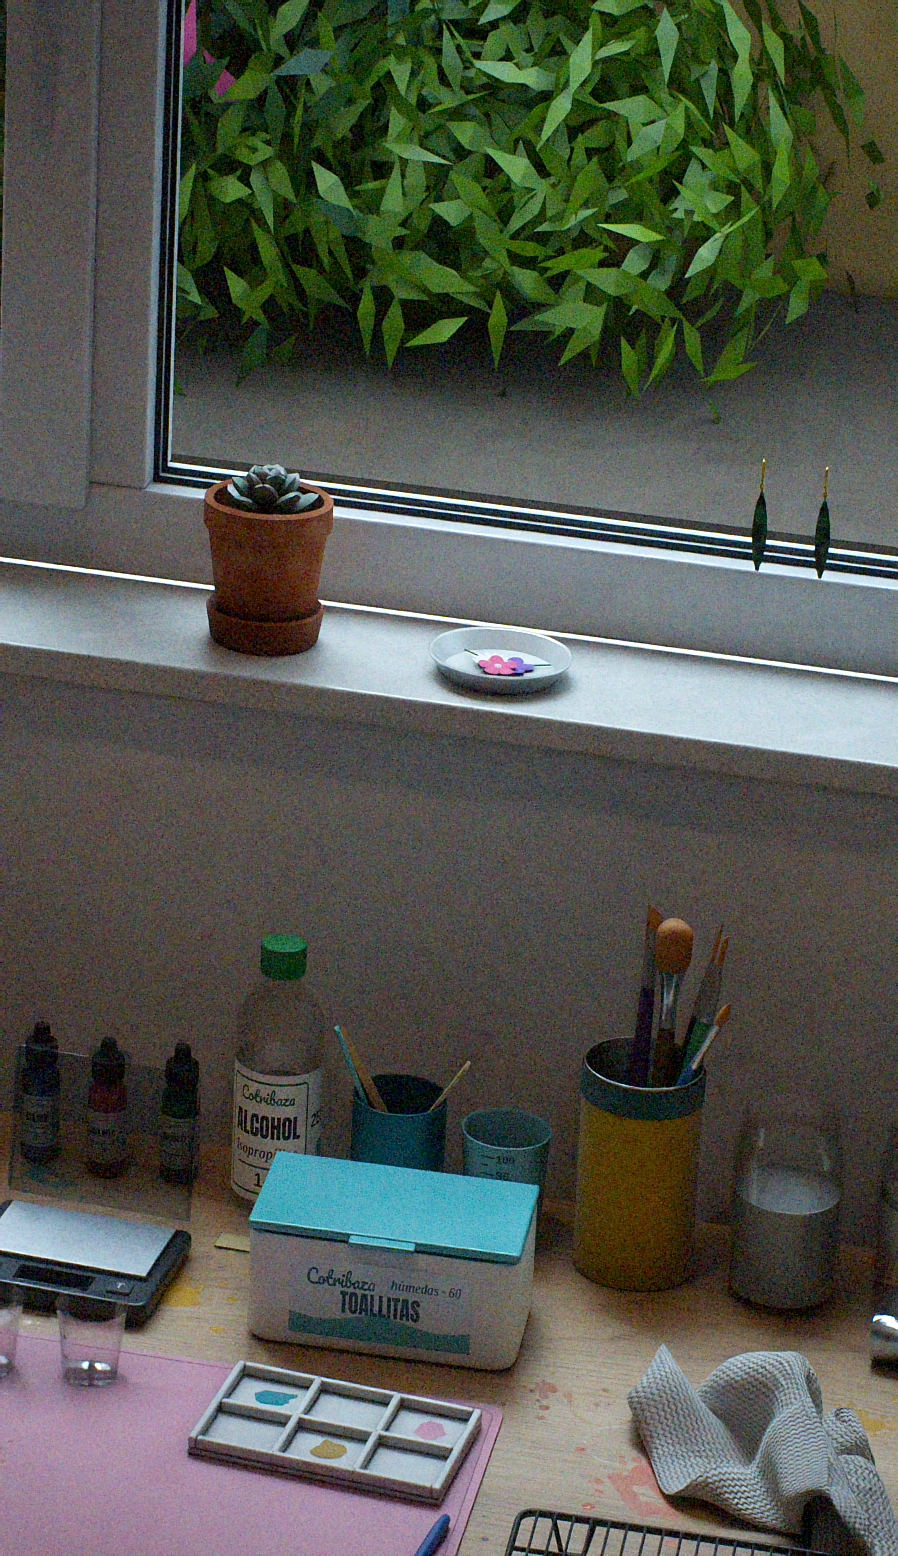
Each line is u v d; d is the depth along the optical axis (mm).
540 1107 2853
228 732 2835
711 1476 2474
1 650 2838
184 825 2857
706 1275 2746
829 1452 2452
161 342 2951
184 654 2837
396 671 2834
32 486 2953
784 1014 2804
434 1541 2412
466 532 2920
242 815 2847
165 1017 2892
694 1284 2733
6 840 2885
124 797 2861
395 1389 2585
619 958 2817
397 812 2825
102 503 2965
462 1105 2863
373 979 2855
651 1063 2759
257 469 2849
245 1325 2646
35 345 2929
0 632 2853
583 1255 2732
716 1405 2544
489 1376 2607
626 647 2907
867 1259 2781
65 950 2895
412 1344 2611
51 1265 2668
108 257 2923
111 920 2883
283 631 2838
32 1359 2585
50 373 2932
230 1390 2552
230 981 2876
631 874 2802
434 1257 2596
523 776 2801
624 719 2779
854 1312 2713
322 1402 2553
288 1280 2614
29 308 2924
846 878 2774
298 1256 2609
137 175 2906
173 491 2959
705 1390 2551
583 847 2804
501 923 2828
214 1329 2637
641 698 2817
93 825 2870
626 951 2815
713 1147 2835
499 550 2916
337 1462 2490
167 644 2853
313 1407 2547
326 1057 2875
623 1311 2694
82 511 2969
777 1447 2466
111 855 2872
